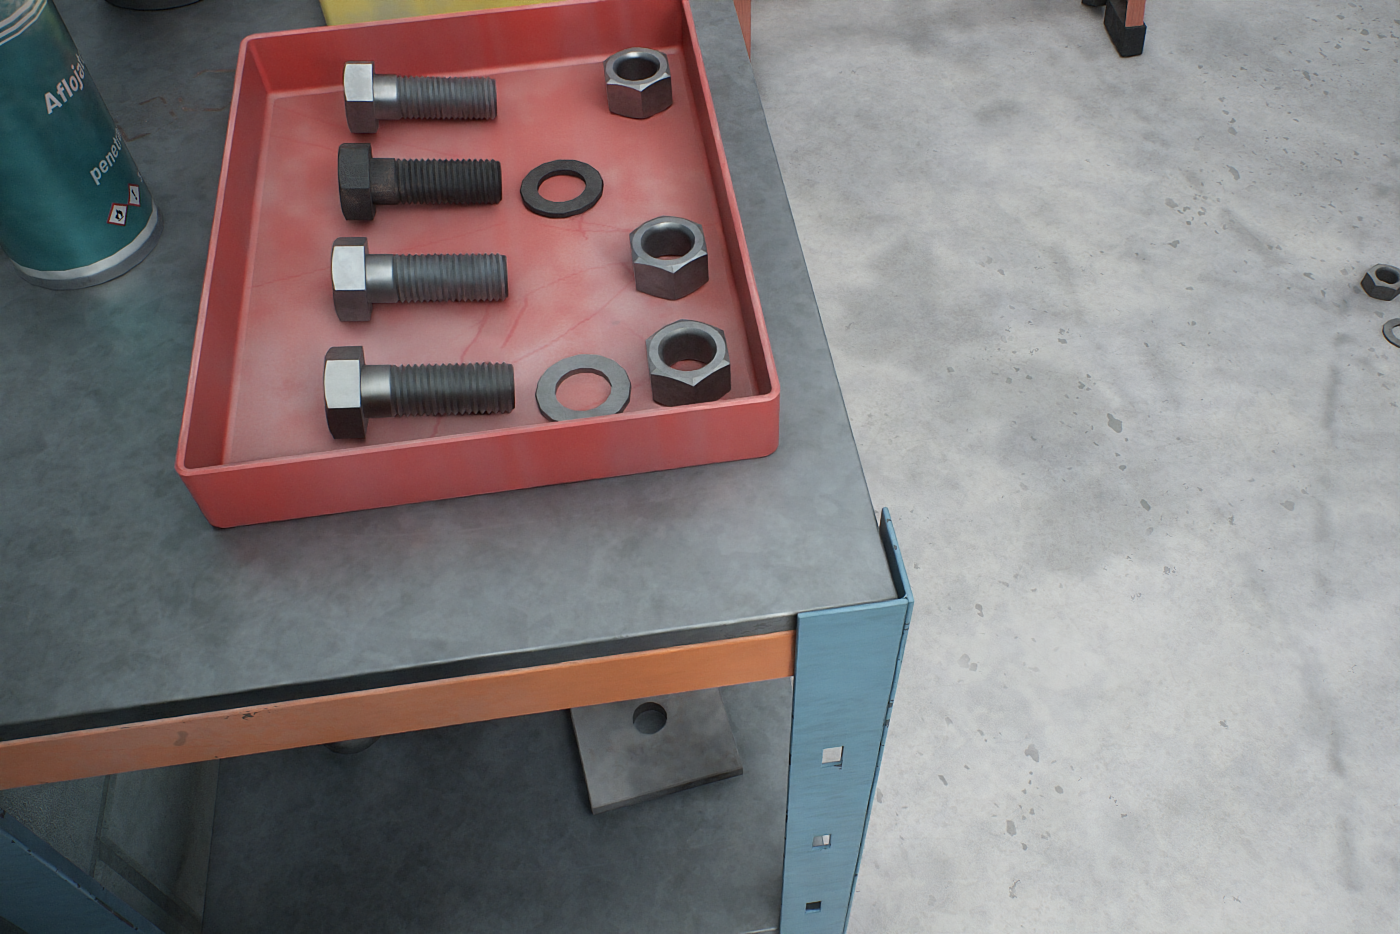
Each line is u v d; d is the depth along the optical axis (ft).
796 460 1.483
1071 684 4.435
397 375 1.464
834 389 1.549
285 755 2.535
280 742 1.414
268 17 2.097
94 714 1.310
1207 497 4.916
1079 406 5.223
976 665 4.494
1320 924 3.900
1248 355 5.368
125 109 1.951
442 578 1.396
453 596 1.381
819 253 5.843
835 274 5.754
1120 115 6.406
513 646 1.339
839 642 1.393
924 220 5.961
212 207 1.800
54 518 1.464
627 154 1.829
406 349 1.601
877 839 4.112
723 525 1.428
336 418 1.438
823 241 5.893
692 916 2.311
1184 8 6.973
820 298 5.661
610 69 1.856
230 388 1.560
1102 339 5.452
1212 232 5.848
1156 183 6.073
